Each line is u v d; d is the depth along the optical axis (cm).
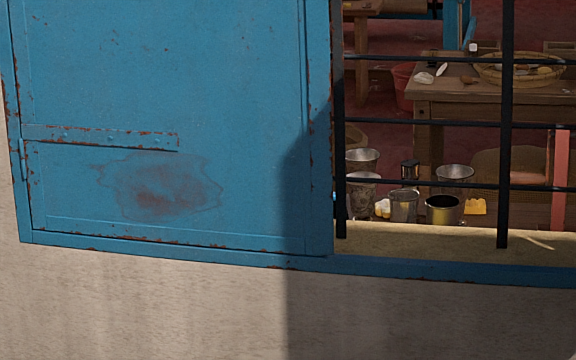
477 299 173.6
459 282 173.9
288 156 179.6
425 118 365.1
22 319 207.8
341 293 182.1
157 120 186.6
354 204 249.8
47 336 206.6
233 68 179.3
